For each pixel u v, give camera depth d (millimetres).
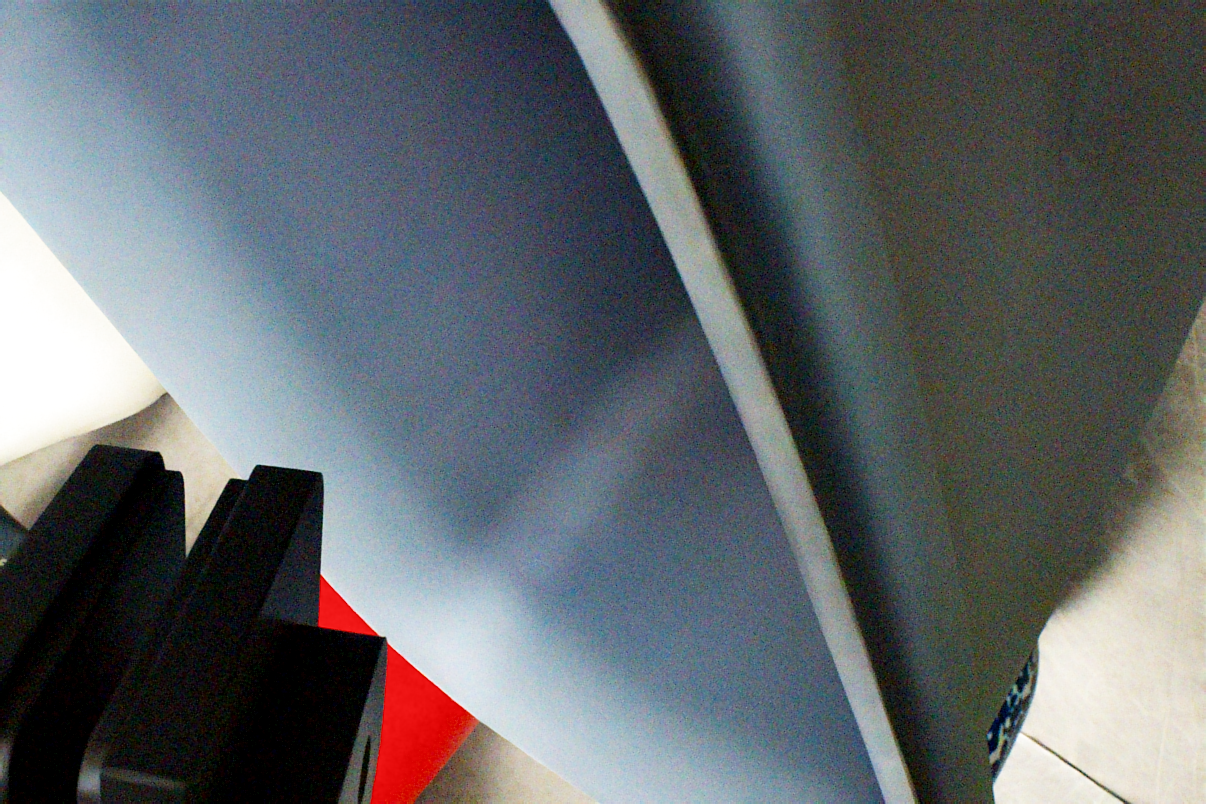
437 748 382
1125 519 293
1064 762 414
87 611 88
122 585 95
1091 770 404
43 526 95
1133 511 289
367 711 94
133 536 97
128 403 457
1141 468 275
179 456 577
